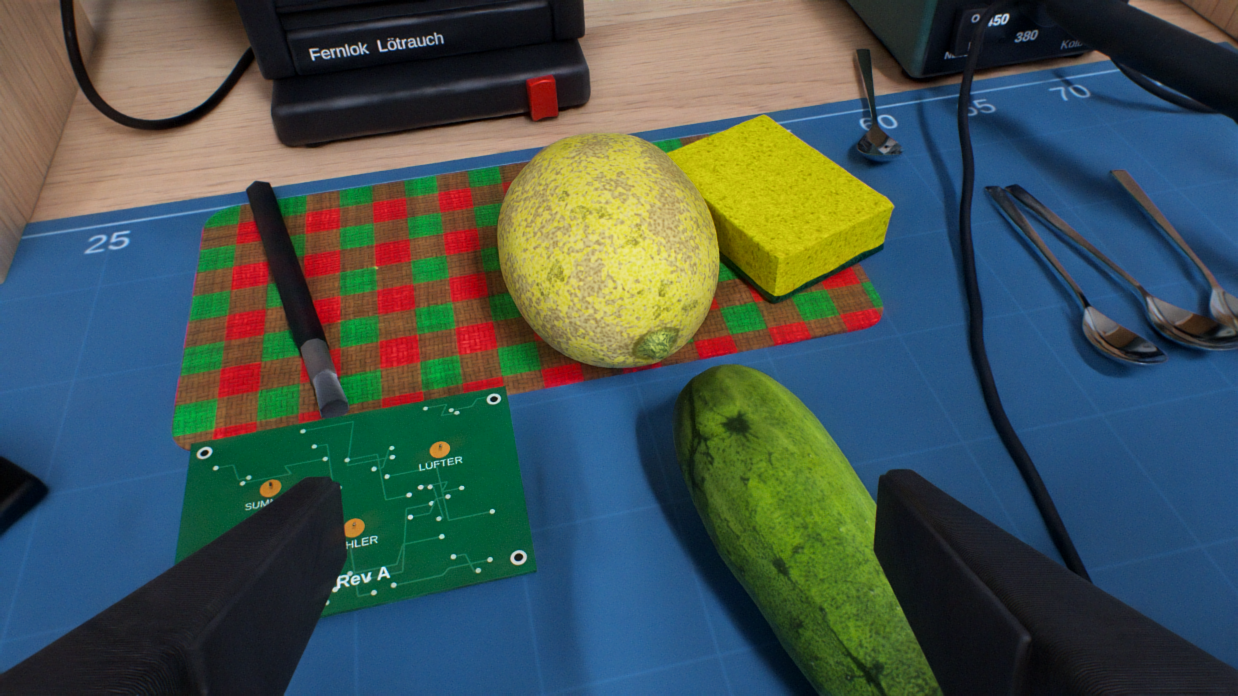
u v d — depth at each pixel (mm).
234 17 521
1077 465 289
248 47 497
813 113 432
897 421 303
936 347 326
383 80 419
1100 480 285
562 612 259
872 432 300
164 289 359
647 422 306
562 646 252
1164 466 288
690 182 304
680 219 280
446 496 239
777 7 511
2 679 72
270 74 418
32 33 430
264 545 98
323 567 112
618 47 485
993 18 422
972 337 324
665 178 287
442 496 239
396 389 317
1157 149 403
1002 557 93
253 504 239
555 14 428
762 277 336
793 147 369
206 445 253
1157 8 495
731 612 258
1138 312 335
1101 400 307
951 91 441
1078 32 349
